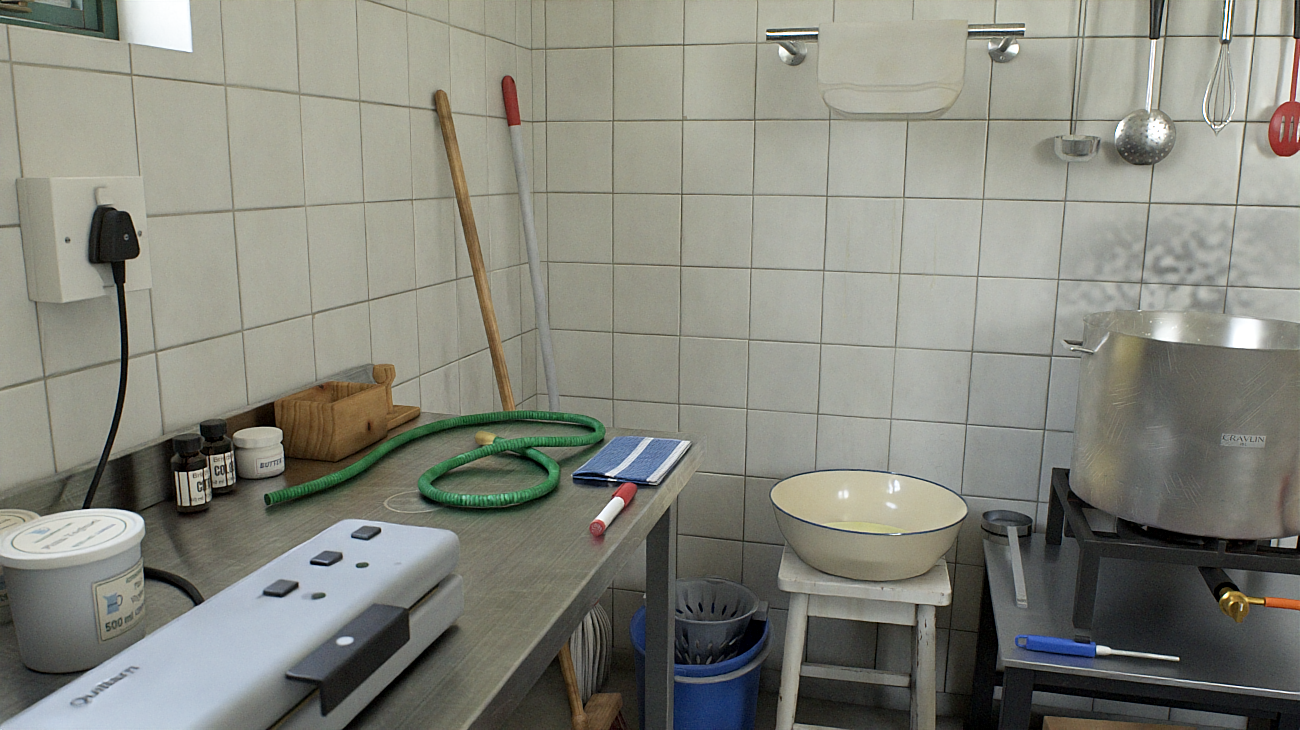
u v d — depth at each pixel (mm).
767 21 1936
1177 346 1444
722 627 1933
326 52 1366
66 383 971
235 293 1214
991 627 1967
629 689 2217
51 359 952
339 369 1451
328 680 558
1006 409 1954
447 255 1765
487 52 1870
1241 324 1720
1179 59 1748
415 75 1611
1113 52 1777
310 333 1374
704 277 2072
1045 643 1461
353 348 1484
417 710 665
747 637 2084
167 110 1081
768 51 1946
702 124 2011
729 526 2166
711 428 2133
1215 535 1459
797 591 1710
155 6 1116
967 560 2035
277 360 1305
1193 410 1443
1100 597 1655
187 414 1144
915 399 2000
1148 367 1481
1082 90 1804
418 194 1648
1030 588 1693
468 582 874
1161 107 1772
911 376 1994
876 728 2061
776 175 1990
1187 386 1443
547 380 2046
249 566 903
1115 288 1855
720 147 2010
